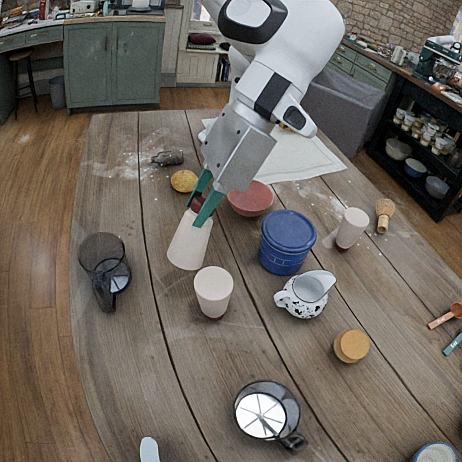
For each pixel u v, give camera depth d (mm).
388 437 329
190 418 277
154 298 417
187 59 2761
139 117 841
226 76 3192
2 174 1047
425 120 2616
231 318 445
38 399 364
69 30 1425
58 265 934
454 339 523
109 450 158
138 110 2262
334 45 358
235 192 680
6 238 808
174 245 379
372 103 2018
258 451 268
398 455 299
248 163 348
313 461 274
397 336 512
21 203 1026
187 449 231
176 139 814
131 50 1885
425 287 646
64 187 1298
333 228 726
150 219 549
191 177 656
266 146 352
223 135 365
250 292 503
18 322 565
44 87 1873
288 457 271
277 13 323
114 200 545
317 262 618
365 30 3865
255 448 271
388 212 782
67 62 1561
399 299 595
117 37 1721
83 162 588
